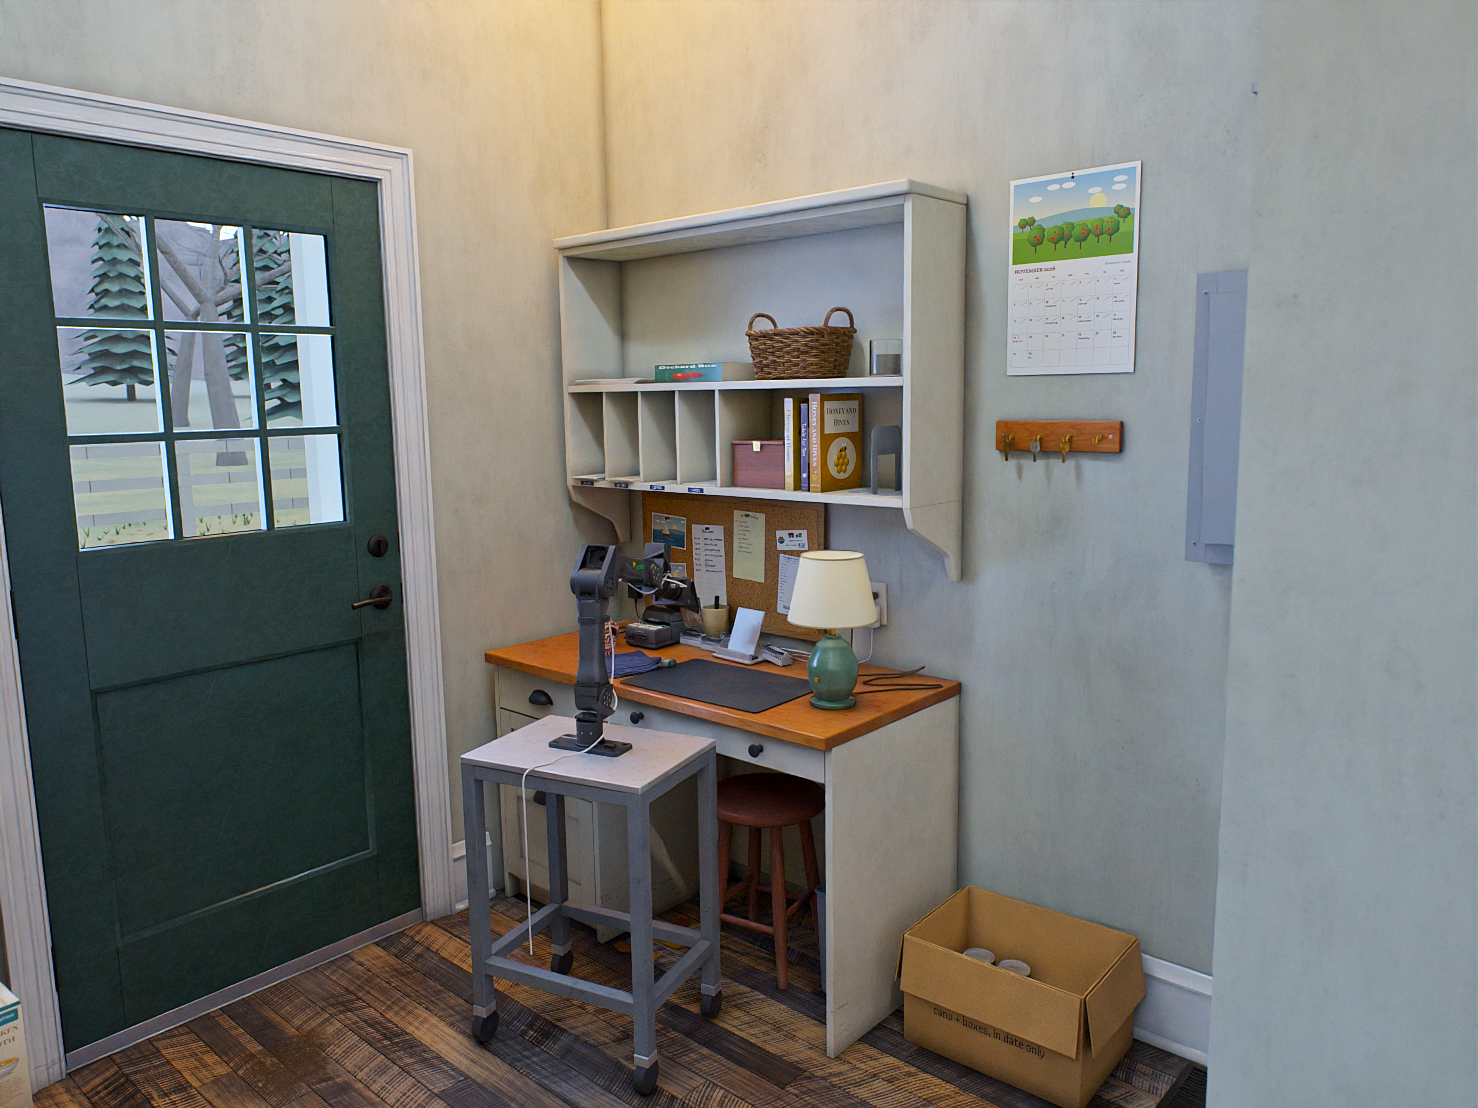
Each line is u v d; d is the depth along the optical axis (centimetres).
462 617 307.4
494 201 303.9
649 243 292.1
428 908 305.4
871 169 268.7
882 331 270.9
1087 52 229.3
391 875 297.5
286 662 271.0
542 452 324.0
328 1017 259.4
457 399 300.2
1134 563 235.6
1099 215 231.3
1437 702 88.0
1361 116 86.7
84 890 239.2
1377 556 89.6
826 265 280.0
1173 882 238.1
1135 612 236.7
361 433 279.8
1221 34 211.4
